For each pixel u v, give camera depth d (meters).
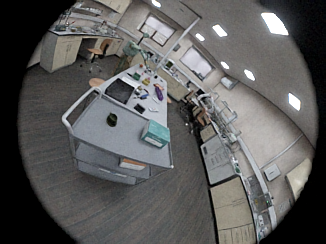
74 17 0.964
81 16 1.102
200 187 1.975
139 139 0.749
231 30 1.282
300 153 0.950
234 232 0.958
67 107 1.167
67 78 1.410
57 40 0.772
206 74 4.618
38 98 0.791
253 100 2.626
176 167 1.958
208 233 1.179
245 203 1.203
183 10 1.730
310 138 0.751
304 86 0.560
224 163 2.113
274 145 1.617
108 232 0.596
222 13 1.002
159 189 1.398
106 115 0.676
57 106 1.035
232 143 2.604
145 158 0.671
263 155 1.766
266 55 1.029
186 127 3.525
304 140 0.941
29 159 0.420
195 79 4.531
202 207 1.599
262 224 0.767
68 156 0.854
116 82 1.103
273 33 0.542
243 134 2.508
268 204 0.942
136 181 1.133
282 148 1.408
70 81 1.438
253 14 0.552
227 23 1.174
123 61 1.966
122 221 0.784
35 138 0.593
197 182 2.030
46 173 0.538
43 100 0.862
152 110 1.198
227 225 1.161
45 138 0.714
